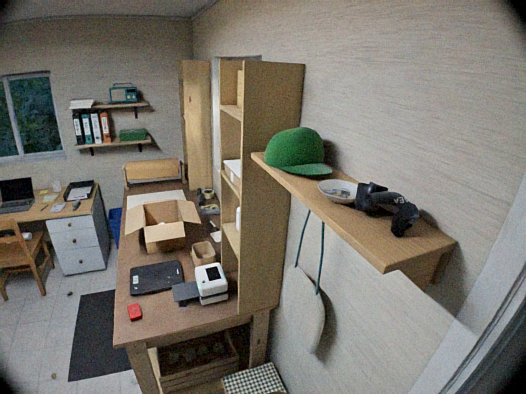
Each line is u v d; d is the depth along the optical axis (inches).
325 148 34.48
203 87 87.05
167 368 68.61
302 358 47.82
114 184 120.37
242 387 55.38
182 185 104.28
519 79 14.23
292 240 46.23
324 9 30.79
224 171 50.71
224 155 50.18
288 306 43.26
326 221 22.46
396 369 26.67
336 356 37.33
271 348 62.99
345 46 28.61
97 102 103.75
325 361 40.32
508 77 14.87
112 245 124.85
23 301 90.02
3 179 101.21
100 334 82.21
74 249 100.46
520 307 16.05
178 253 67.76
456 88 18.36
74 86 98.88
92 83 100.95
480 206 17.86
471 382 20.28
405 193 24.03
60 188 109.47
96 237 101.86
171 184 104.64
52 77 94.56
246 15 53.00
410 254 18.06
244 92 34.67
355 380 33.53
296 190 26.66
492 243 17.23
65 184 112.18
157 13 94.61
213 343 76.57
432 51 19.58
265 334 59.07
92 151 111.06
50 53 91.00
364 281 30.47
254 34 50.55
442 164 20.32
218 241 72.84
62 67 94.57
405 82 22.42
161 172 99.89
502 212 16.44
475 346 18.39
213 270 55.79
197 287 55.22
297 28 36.75
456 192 19.49
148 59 105.04
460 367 19.59
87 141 100.85
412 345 24.57
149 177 98.78
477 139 17.51
